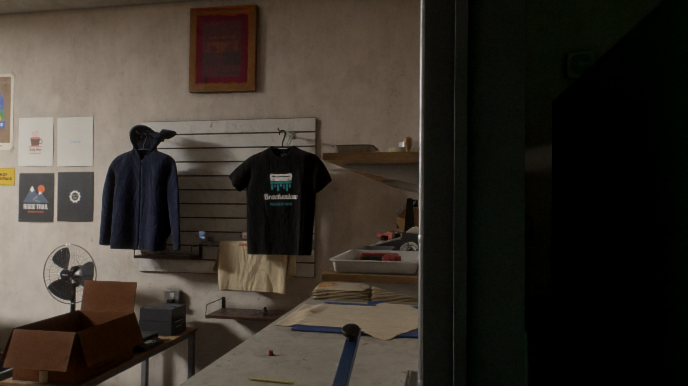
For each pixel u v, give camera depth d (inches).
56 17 155.65
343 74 136.86
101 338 102.39
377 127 134.70
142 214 137.55
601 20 123.82
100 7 152.35
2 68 159.34
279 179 129.25
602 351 47.97
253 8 140.98
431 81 33.19
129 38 150.44
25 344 98.38
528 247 126.36
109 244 141.22
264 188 129.98
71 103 154.15
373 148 56.09
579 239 55.62
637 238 39.66
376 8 135.29
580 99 55.64
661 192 35.51
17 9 155.32
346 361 48.26
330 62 137.67
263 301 140.52
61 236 154.12
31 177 156.44
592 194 51.06
